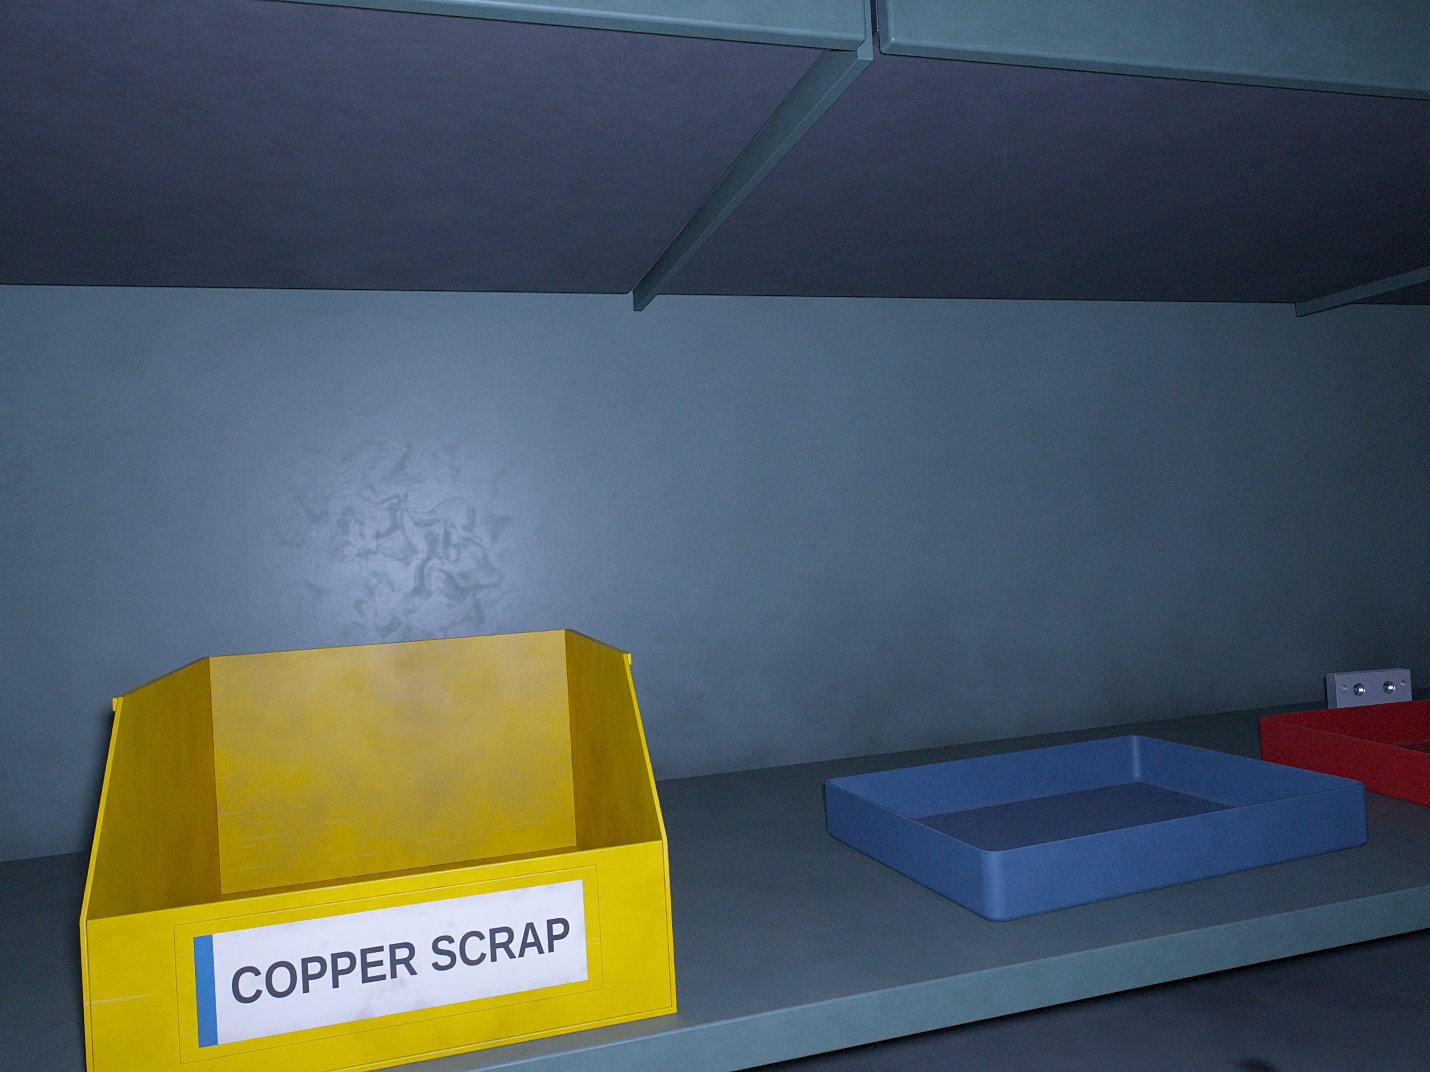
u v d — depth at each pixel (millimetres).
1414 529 1592
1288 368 1532
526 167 771
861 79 655
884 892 787
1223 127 771
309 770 882
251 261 966
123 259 939
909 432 1355
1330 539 1546
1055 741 1303
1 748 1058
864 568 1332
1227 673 1488
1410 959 1037
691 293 1183
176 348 1113
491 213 869
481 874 574
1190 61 639
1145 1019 942
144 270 976
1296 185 918
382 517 1168
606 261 1033
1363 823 827
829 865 860
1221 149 817
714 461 1279
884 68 641
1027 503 1402
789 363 1310
